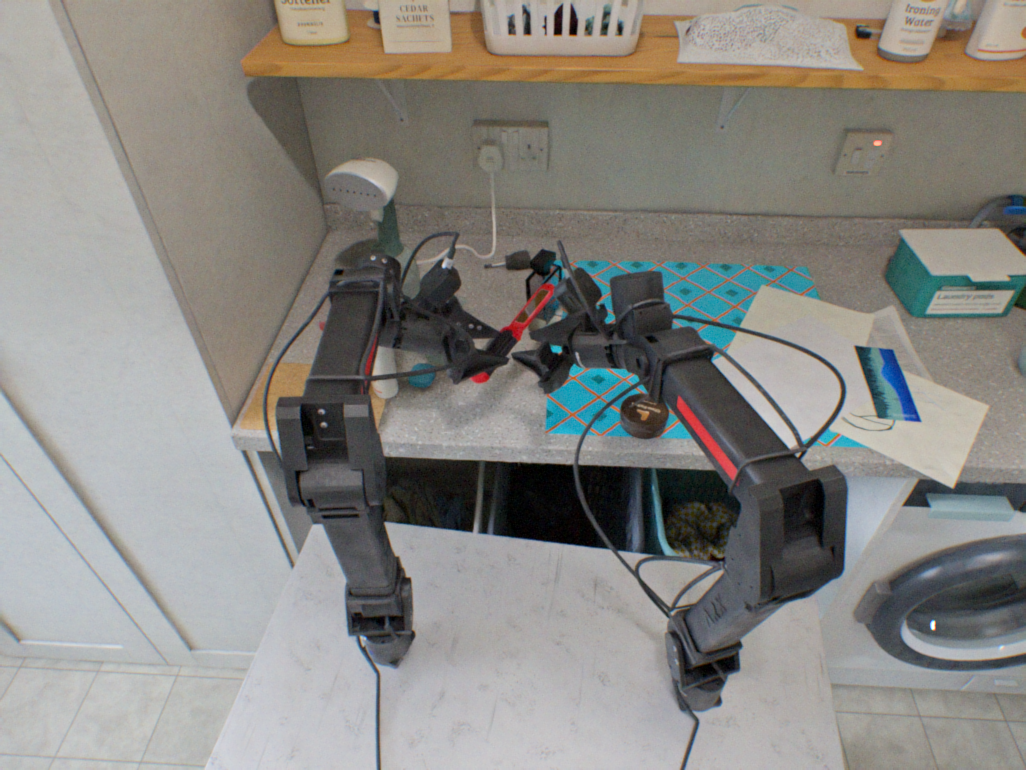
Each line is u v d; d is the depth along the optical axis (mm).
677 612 821
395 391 1121
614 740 859
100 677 1709
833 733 865
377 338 778
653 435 1056
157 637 1616
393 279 826
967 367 1182
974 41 1019
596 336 847
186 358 988
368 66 1012
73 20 701
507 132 1308
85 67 724
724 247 1452
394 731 866
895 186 1378
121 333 972
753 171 1373
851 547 1283
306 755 846
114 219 834
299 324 1264
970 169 1346
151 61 836
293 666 926
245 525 1274
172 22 877
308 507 676
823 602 1401
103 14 746
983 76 978
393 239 1236
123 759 1574
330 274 1379
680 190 1409
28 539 1363
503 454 1066
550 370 859
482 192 1436
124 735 1612
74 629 1628
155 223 861
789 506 599
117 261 877
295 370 1171
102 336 978
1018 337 1240
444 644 948
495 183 1420
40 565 1430
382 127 1351
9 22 684
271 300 1217
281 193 1242
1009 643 1449
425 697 897
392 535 1075
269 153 1185
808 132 1313
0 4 673
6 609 1576
